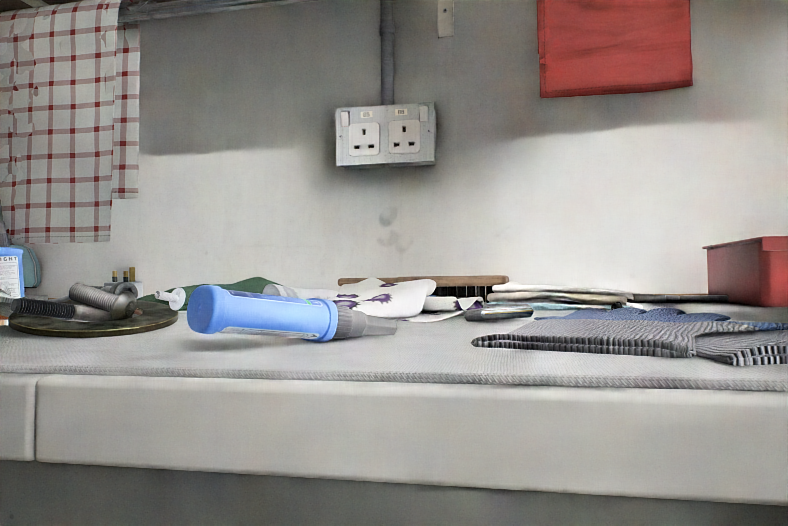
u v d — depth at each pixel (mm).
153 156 953
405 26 876
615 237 804
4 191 797
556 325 301
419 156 819
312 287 890
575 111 821
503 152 839
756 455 165
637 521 208
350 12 894
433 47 866
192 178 938
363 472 188
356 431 189
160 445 203
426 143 818
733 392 172
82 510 253
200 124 938
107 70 767
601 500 210
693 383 176
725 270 647
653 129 799
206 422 199
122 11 780
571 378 183
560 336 242
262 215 911
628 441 172
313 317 270
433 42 866
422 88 867
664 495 170
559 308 535
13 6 948
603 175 810
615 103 811
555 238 820
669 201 792
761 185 770
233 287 693
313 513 232
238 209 919
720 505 202
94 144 771
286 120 909
